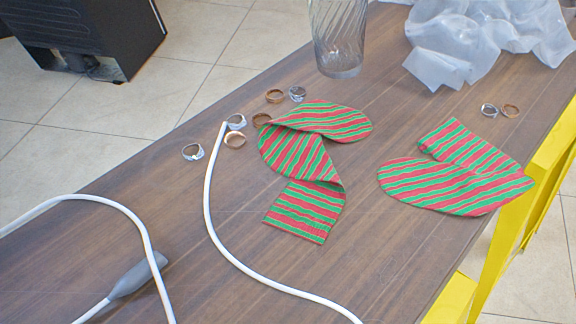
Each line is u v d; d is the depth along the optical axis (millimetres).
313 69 520
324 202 394
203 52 2221
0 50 2128
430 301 348
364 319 330
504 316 1421
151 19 2125
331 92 495
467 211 390
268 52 2253
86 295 329
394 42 566
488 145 452
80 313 321
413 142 452
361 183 413
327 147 440
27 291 329
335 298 339
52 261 345
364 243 372
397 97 496
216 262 353
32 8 1756
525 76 536
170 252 356
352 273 354
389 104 487
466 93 508
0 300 324
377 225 384
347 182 413
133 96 1982
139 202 385
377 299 341
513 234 979
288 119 443
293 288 342
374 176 420
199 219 378
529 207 897
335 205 392
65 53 1944
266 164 421
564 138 866
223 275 346
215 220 378
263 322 324
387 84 510
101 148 1775
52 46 1909
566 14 606
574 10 607
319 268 355
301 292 336
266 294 338
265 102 478
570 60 563
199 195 394
